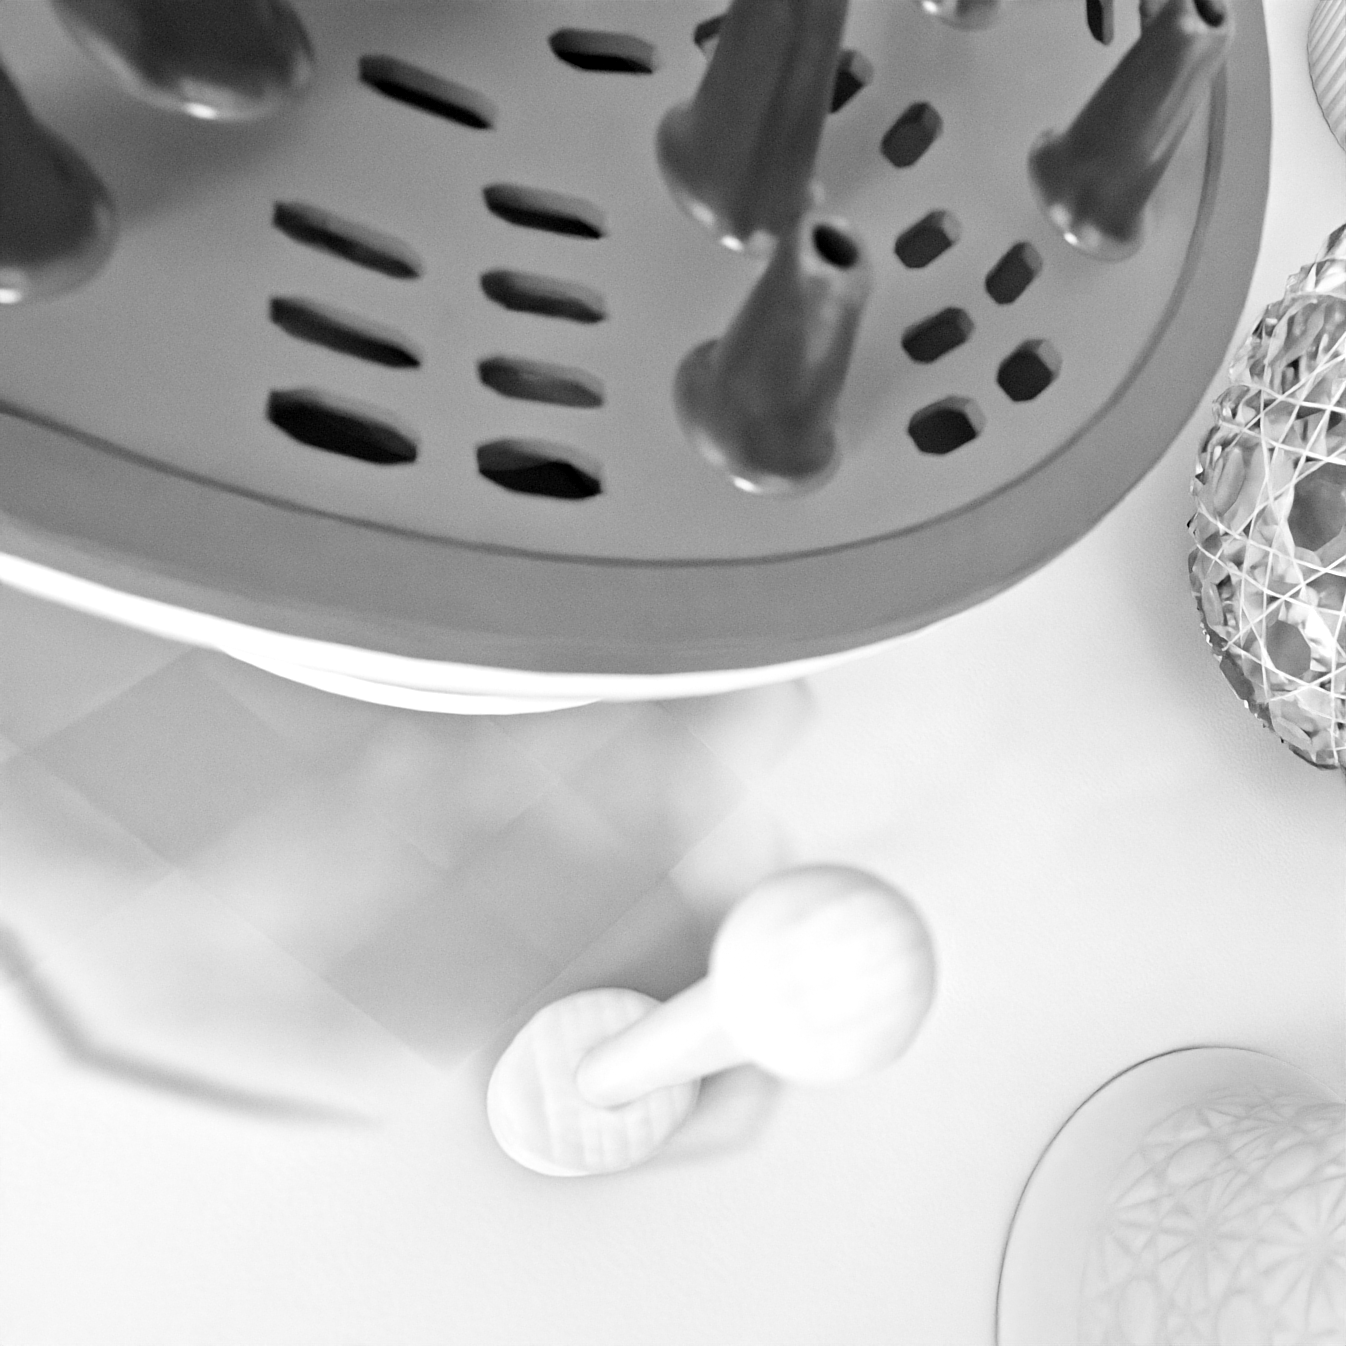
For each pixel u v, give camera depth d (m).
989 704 0.199
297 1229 0.141
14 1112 0.132
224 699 0.148
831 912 0.061
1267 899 0.218
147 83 0.078
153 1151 0.137
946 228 0.107
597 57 0.167
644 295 0.091
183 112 0.079
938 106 0.108
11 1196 0.131
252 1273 0.138
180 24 0.076
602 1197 0.155
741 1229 0.162
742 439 0.089
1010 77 0.112
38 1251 0.131
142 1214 0.135
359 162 0.083
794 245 0.076
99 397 0.073
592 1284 0.153
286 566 0.074
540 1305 0.150
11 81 0.067
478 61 0.089
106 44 0.077
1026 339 0.107
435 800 0.156
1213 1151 0.169
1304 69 0.271
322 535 0.076
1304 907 0.221
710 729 0.175
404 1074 0.149
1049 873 0.197
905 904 0.064
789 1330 0.163
